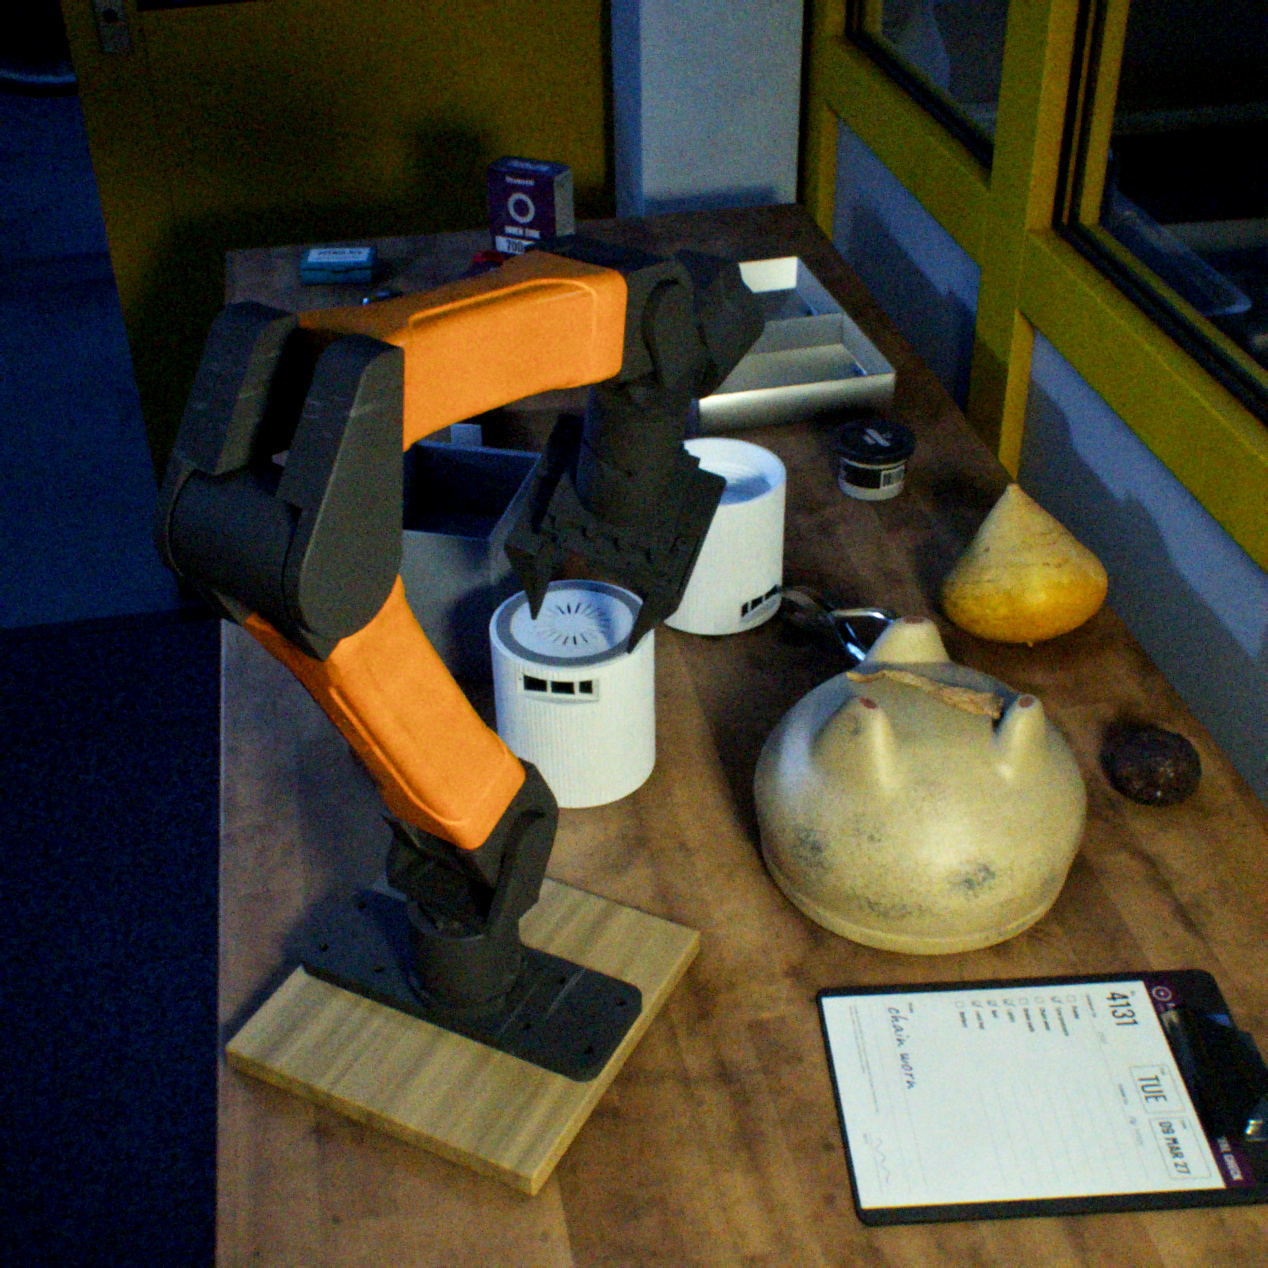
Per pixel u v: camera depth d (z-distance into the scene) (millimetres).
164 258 2542
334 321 741
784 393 1607
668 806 1167
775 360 1733
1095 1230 885
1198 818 1151
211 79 2424
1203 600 1436
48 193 4467
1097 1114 942
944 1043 985
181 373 2646
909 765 1022
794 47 2271
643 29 2218
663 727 1240
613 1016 974
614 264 874
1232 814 1154
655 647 1324
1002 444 1784
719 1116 949
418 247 2004
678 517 1052
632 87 2319
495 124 2582
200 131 2458
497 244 1957
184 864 2317
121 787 2454
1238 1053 963
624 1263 872
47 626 2795
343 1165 924
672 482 1035
